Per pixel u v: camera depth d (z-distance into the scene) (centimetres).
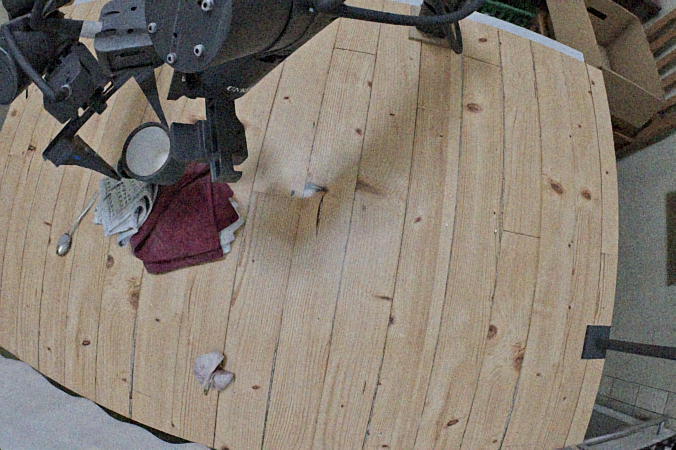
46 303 47.0
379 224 50.6
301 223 50.4
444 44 55.1
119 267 48.6
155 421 44.6
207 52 13.1
